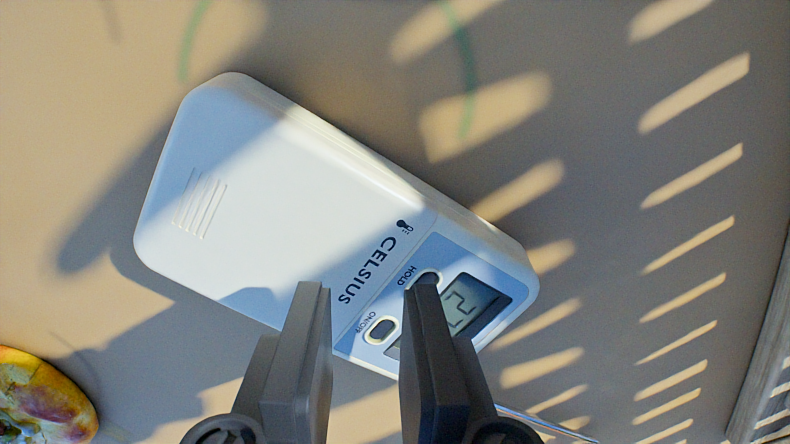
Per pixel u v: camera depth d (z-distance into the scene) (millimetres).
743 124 103
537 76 98
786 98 99
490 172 112
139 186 111
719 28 89
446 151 108
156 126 102
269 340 81
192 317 139
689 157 109
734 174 112
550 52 94
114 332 144
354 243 100
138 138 103
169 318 139
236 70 95
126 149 105
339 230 98
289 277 106
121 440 188
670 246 127
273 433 57
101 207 114
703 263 131
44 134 101
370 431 179
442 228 99
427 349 68
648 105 101
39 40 88
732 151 108
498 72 97
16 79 92
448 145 107
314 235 99
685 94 99
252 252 101
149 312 138
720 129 104
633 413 181
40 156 105
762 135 105
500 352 151
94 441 191
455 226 100
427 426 59
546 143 107
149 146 105
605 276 133
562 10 89
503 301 114
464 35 92
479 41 93
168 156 87
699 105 101
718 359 162
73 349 150
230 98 81
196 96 80
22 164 106
